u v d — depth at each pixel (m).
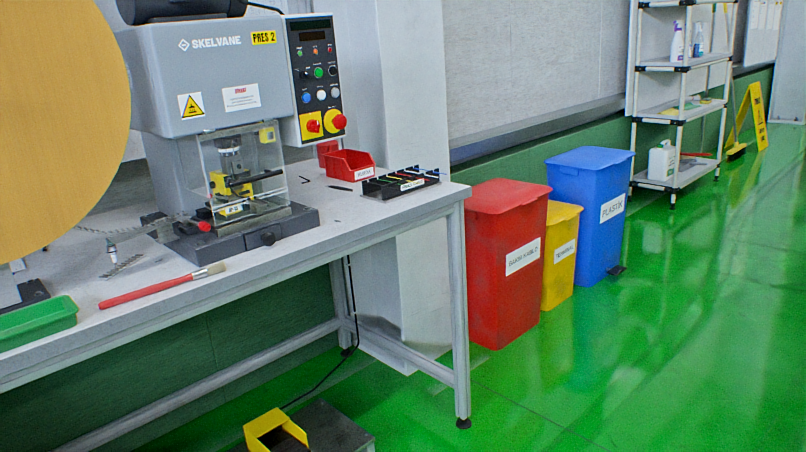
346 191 1.655
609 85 3.848
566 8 3.311
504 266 2.193
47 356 0.931
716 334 2.301
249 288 1.203
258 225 1.283
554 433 1.837
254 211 1.251
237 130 1.200
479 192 2.262
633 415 1.885
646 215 3.679
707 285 2.707
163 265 1.215
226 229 1.230
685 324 2.394
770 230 3.282
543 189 2.273
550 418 1.908
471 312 2.345
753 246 3.089
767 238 3.176
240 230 1.254
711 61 3.700
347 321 2.275
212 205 1.232
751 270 2.818
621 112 4.005
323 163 1.938
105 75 1.028
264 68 1.222
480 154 3.040
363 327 2.231
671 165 3.826
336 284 2.246
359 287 2.394
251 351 2.152
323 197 1.614
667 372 2.091
